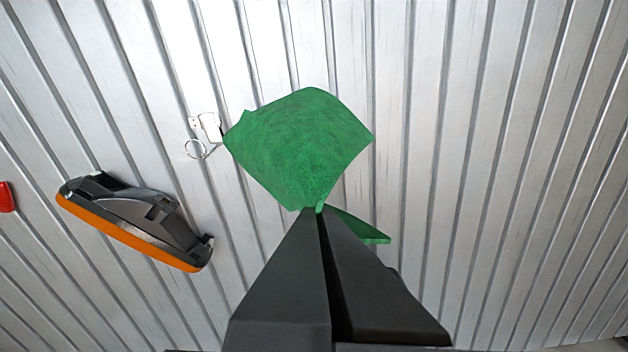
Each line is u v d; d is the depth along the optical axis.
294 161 0.154
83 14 0.219
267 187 0.280
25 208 0.299
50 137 0.264
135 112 0.258
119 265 0.348
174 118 0.264
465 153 0.316
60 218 0.315
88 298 0.378
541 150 0.310
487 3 0.235
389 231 0.352
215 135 0.264
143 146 0.275
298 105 0.210
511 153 0.309
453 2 0.238
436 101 0.274
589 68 0.269
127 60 0.247
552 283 0.437
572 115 0.293
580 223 0.376
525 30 0.253
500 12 0.239
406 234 0.356
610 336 0.520
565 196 0.345
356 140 0.200
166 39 0.231
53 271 0.344
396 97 0.269
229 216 0.323
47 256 0.332
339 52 0.246
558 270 0.422
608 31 0.253
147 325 0.407
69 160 0.276
